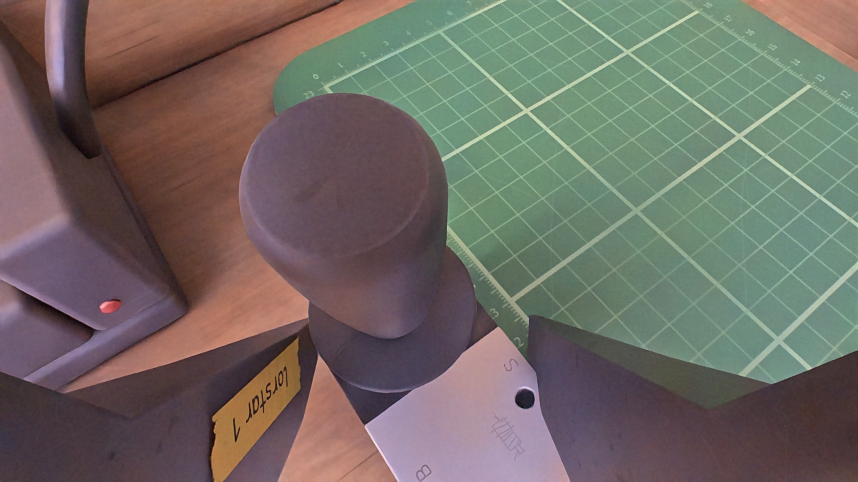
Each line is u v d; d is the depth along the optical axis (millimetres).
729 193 148
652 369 64
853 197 148
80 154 116
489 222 143
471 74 172
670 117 163
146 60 164
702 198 147
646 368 65
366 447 116
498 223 143
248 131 162
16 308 96
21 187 91
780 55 178
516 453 93
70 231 89
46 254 89
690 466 53
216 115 166
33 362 108
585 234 141
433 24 185
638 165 153
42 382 115
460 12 188
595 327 128
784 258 138
